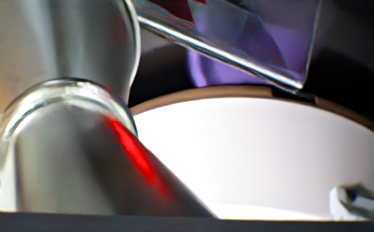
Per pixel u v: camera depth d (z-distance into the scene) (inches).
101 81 5.71
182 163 13.61
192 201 3.91
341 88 15.18
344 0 13.92
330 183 13.20
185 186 4.22
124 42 6.54
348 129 14.27
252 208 12.67
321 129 14.05
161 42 15.06
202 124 14.16
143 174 4.07
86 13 6.25
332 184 13.20
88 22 6.17
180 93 15.05
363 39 14.39
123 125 5.10
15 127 5.33
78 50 5.83
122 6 6.92
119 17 6.69
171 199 3.80
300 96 14.94
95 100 5.37
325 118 14.27
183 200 3.85
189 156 13.68
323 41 14.54
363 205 12.89
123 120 5.47
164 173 4.24
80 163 4.21
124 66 6.29
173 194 3.89
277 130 13.87
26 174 4.40
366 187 13.45
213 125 14.08
